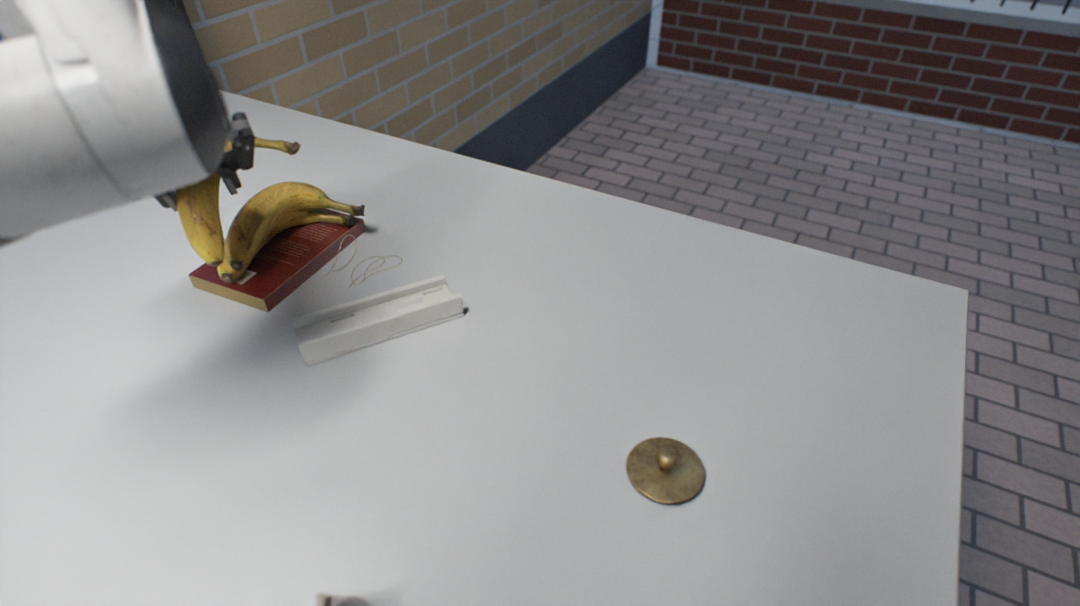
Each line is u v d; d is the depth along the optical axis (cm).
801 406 59.9
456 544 48.8
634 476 52.6
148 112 33.5
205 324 67.4
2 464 53.6
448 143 209.5
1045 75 281.3
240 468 53.7
